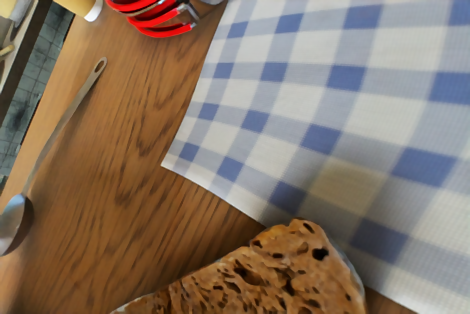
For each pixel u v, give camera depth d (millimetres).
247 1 171
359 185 101
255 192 129
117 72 281
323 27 130
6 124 1142
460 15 94
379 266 90
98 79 312
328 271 90
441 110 90
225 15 183
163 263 160
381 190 95
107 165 240
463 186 82
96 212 230
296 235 99
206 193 152
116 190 218
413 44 102
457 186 83
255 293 106
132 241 186
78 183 271
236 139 147
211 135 160
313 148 116
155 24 206
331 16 128
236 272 116
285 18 147
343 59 118
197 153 164
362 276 92
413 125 95
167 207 171
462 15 94
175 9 184
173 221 164
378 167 98
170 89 205
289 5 148
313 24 134
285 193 119
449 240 80
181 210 162
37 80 1178
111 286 188
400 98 100
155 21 202
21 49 1091
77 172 280
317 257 96
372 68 109
